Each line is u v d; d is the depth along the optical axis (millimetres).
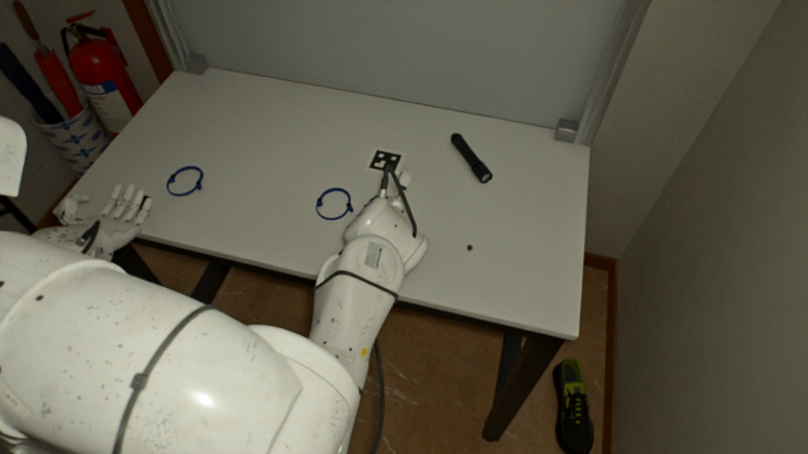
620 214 1620
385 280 591
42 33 1608
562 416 1498
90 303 238
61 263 256
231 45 1160
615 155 1435
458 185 1017
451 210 978
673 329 1206
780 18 994
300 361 273
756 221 937
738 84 1130
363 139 1089
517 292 874
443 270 897
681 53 1147
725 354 945
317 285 620
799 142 848
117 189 889
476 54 1022
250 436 232
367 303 571
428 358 1640
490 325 894
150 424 218
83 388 218
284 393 250
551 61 992
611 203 1591
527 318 845
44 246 271
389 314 1731
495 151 1077
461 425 1516
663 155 1391
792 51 926
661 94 1244
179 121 1112
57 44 1633
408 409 1541
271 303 1745
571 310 855
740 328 913
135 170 1023
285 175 1023
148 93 1719
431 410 1541
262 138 1085
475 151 1075
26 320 230
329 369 281
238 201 980
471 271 897
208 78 1204
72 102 1597
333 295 568
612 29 896
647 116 1305
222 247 916
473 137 1101
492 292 873
